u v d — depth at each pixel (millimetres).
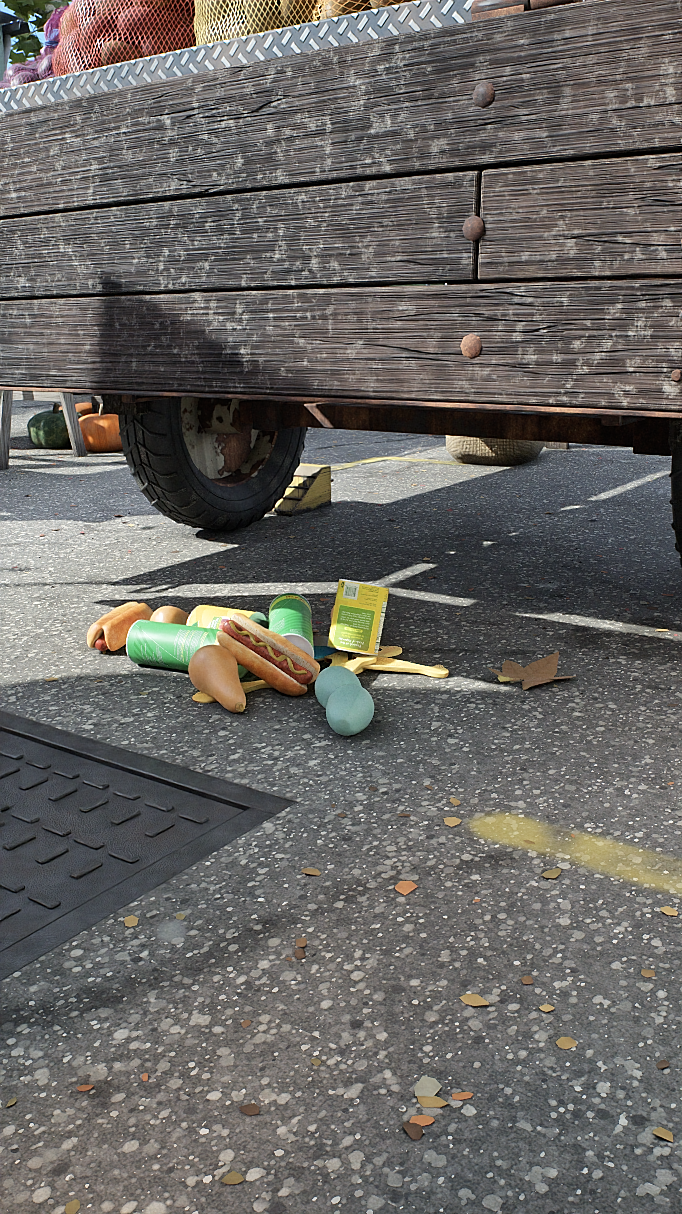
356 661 1546
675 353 930
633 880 984
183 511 2404
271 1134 689
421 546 2351
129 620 1690
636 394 957
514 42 966
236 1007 818
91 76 1375
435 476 3286
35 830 1113
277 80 1121
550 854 1035
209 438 2527
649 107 907
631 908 938
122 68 1342
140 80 1330
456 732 1335
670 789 1165
